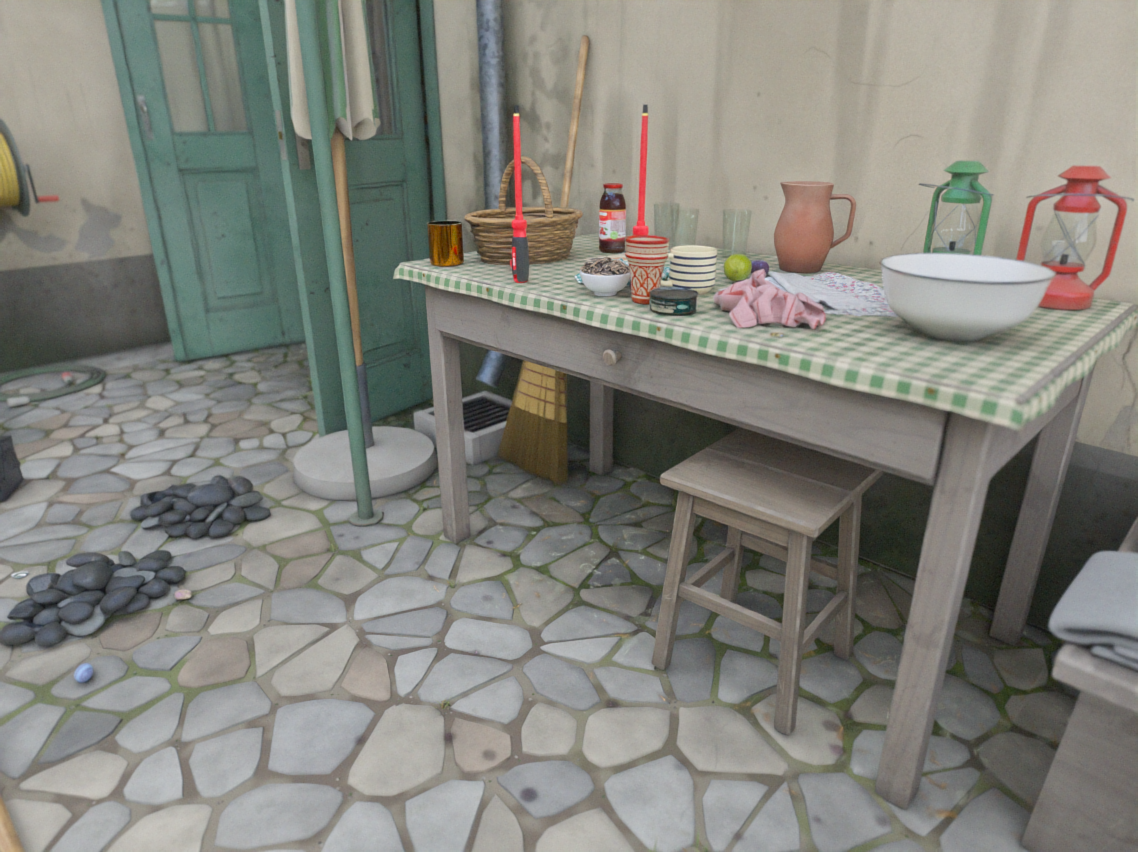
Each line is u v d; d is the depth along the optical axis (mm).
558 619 1738
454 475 1972
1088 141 1405
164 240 3355
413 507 2237
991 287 1053
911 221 1662
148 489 2347
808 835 1220
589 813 1256
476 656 1620
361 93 2025
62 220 3422
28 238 3349
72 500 2283
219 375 3389
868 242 1741
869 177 1700
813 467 1441
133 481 2411
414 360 2944
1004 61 1463
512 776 1324
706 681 1548
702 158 1986
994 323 1089
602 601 1803
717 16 1850
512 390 2815
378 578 1902
